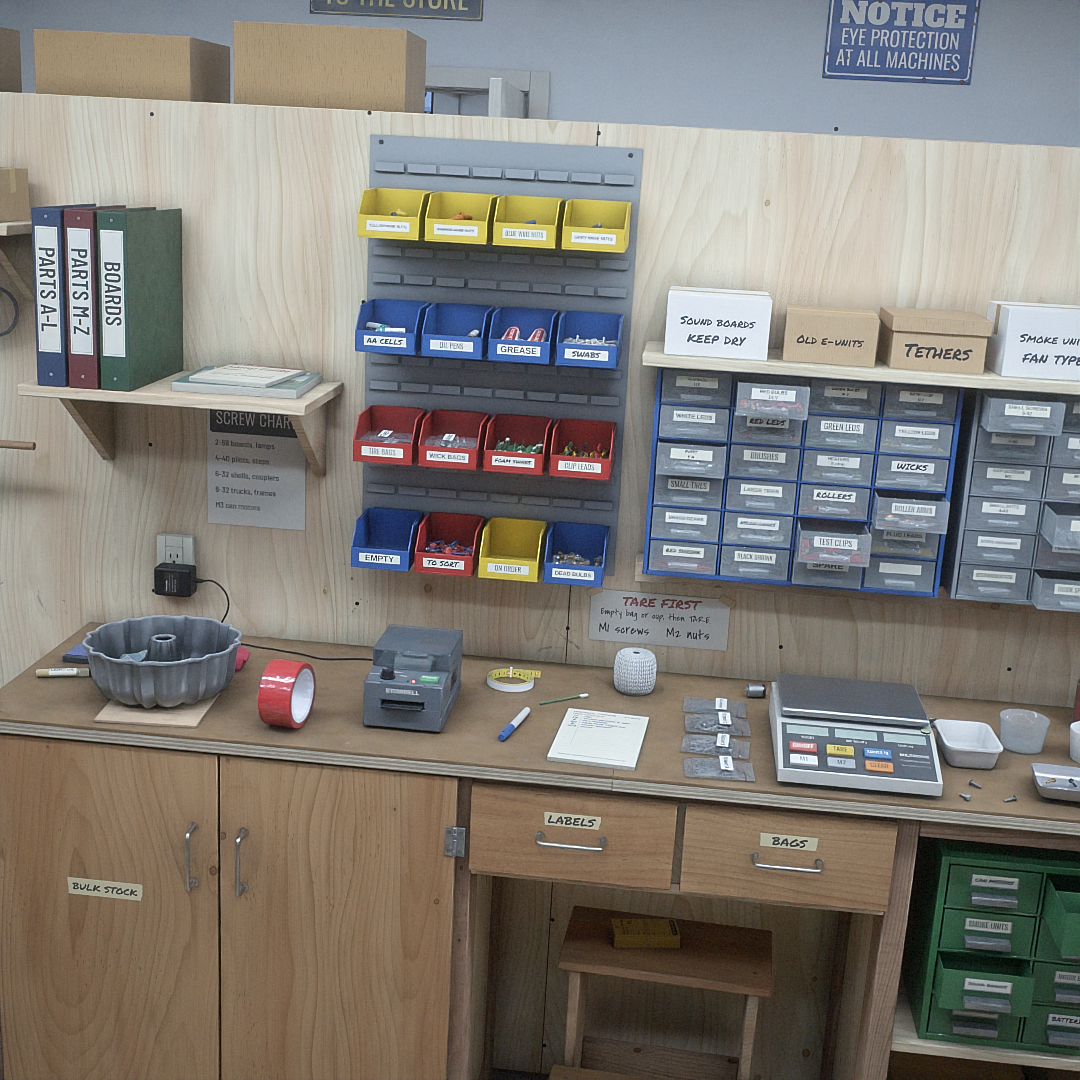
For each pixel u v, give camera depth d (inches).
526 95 201.90
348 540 107.33
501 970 114.93
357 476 106.02
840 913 109.37
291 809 91.61
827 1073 109.92
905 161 96.29
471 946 95.84
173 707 94.93
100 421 104.50
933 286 98.10
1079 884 91.42
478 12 198.16
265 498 107.16
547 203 99.03
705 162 97.74
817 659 105.60
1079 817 86.17
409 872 91.79
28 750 92.65
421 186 100.14
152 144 101.60
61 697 96.07
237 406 94.65
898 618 104.15
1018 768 92.90
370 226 95.59
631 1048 109.25
